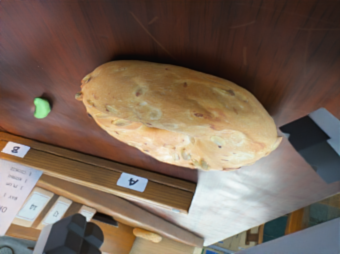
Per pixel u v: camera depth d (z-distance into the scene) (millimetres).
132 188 356
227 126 127
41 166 383
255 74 131
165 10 112
